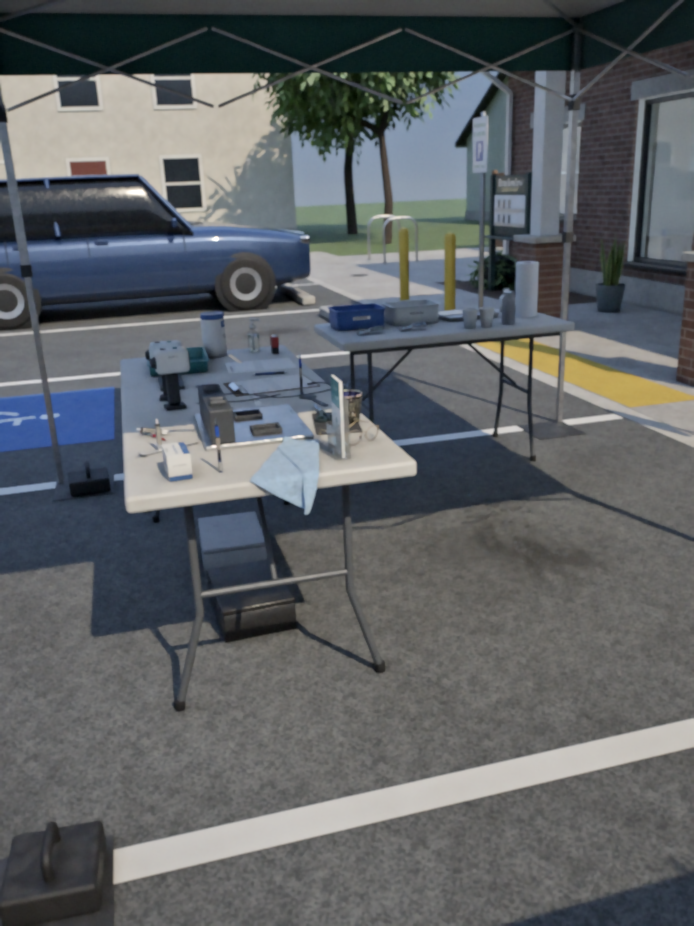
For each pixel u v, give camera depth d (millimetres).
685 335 5712
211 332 3555
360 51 4065
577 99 4379
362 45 4004
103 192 9367
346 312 4088
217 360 3530
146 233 9666
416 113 19367
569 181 4516
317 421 2527
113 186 9412
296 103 19260
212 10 3809
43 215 9211
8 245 9224
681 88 8132
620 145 9234
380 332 4009
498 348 7245
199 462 2211
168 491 2007
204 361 3287
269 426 2466
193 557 2236
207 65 3903
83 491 4095
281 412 2623
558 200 7637
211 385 2553
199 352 3589
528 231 9799
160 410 2757
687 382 5753
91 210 9337
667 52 8285
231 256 9891
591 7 4125
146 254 9607
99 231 9459
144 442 2410
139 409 2781
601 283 9033
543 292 7789
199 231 9820
